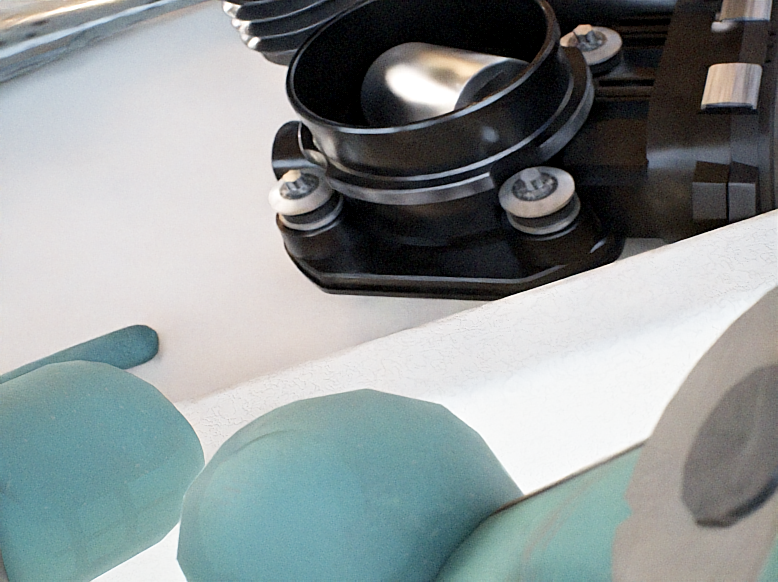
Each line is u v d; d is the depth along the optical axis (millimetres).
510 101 269
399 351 174
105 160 430
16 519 104
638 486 57
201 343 345
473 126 271
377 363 174
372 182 288
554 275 285
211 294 359
